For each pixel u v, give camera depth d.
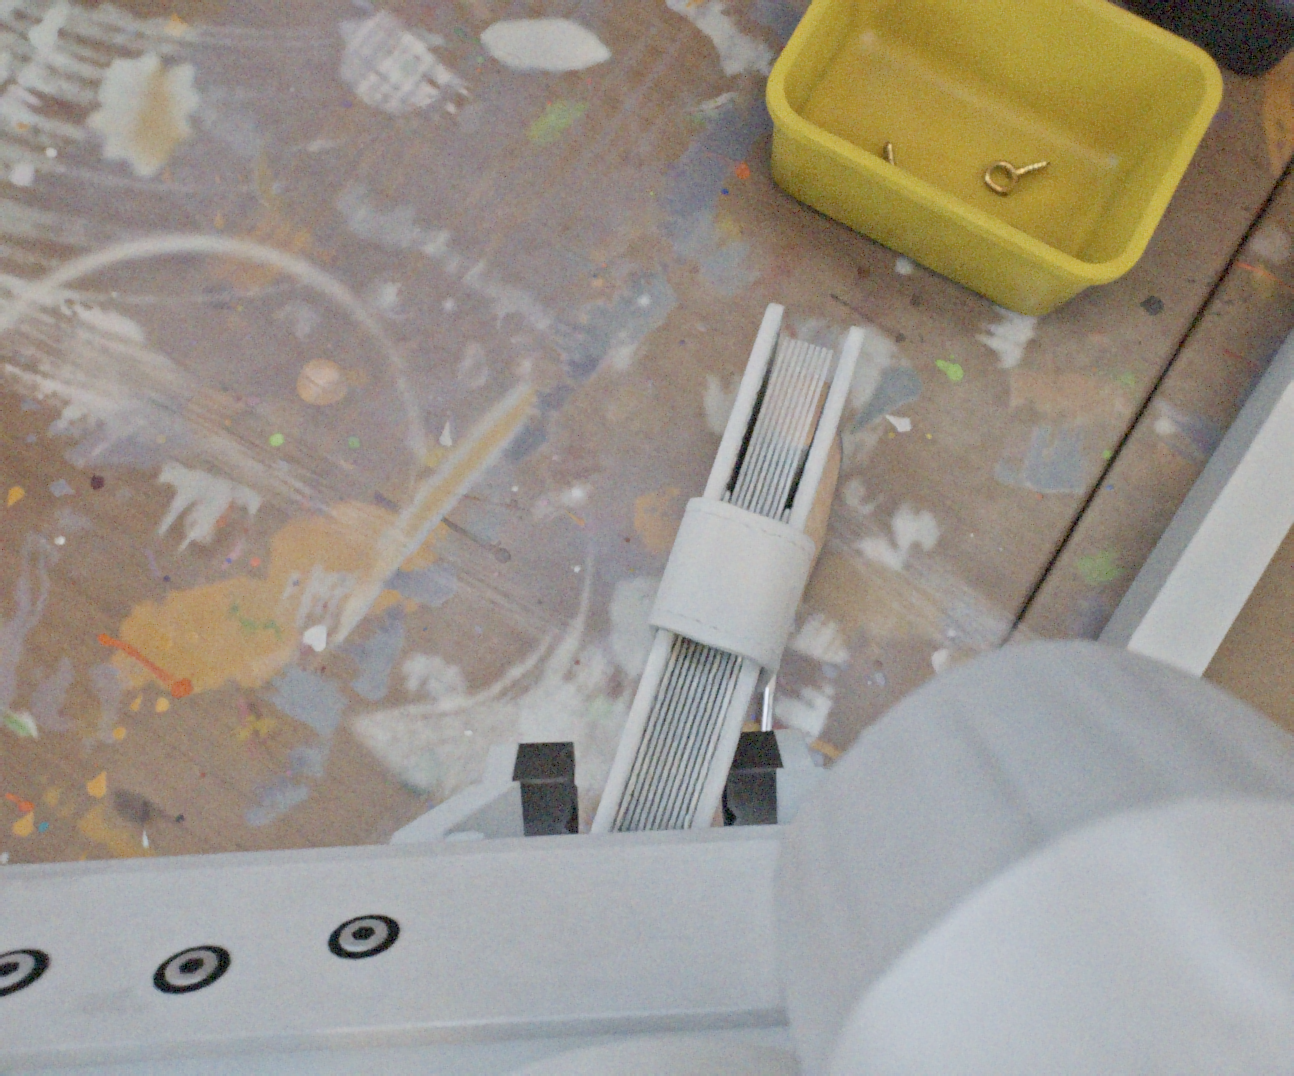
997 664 0.052
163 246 0.374
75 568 0.352
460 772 0.345
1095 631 0.363
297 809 0.340
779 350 0.377
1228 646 0.354
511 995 0.125
